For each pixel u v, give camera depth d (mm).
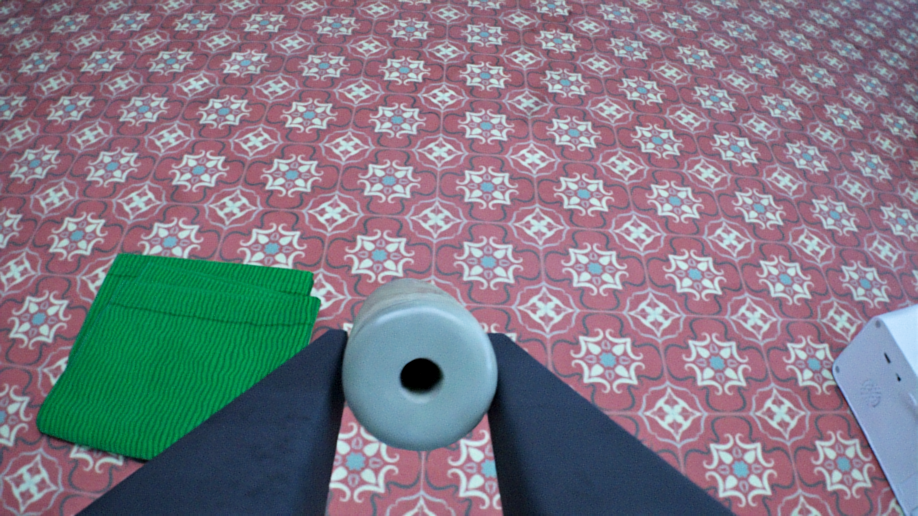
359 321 113
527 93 612
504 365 117
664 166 559
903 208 556
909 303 478
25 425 354
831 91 677
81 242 453
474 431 385
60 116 546
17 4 681
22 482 331
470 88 610
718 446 388
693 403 408
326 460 99
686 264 486
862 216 542
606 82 636
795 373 428
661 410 403
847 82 695
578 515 73
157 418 353
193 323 401
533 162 548
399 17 687
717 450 387
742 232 514
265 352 392
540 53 661
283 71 608
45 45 622
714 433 394
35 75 586
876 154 608
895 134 637
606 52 674
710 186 548
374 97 590
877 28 810
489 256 476
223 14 673
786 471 378
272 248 465
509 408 102
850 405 408
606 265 479
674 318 452
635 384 415
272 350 393
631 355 429
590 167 550
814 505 363
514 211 508
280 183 508
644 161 561
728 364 429
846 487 371
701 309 459
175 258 443
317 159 530
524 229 496
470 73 626
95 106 558
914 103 688
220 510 70
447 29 678
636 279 473
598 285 466
